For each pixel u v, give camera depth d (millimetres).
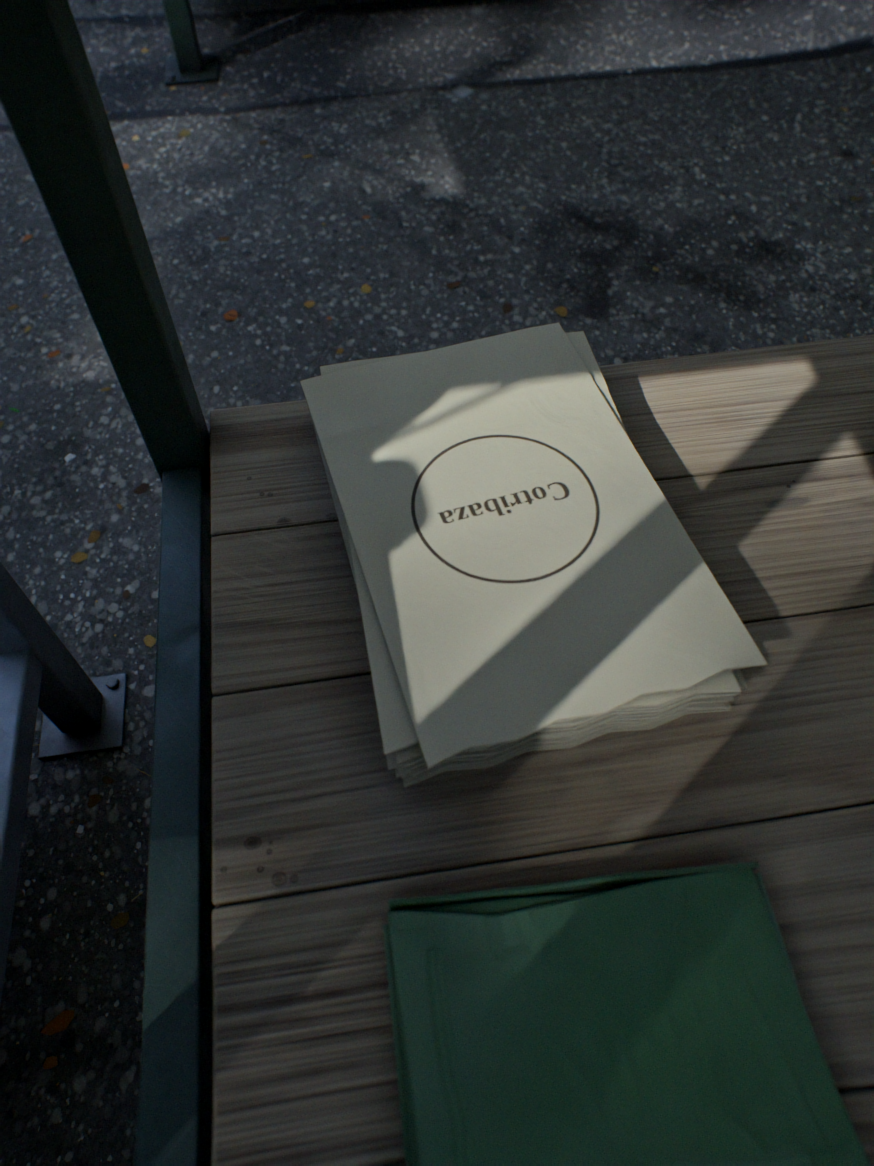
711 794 465
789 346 669
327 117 1365
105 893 685
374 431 561
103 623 829
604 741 483
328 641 522
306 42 1511
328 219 1207
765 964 400
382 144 1317
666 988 394
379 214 1212
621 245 1165
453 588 489
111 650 812
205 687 538
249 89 1419
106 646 815
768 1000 391
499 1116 367
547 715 443
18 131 415
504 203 1224
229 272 1140
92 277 487
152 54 1490
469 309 1092
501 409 571
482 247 1166
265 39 1519
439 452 549
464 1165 357
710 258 1146
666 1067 377
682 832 457
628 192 1236
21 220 1213
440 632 472
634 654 463
